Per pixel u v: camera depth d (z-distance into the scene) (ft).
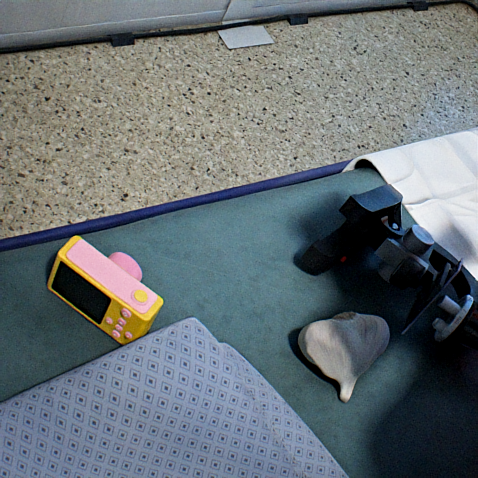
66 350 2.139
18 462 1.724
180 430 1.931
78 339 2.176
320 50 7.073
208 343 2.044
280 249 2.668
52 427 1.803
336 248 2.616
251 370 2.176
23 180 5.076
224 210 2.689
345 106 6.755
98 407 1.860
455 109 7.298
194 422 1.950
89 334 2.201
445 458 2.391
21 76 5.593
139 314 2.136
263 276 2.574
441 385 2.567
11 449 1.731
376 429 2.369
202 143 5.901
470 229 3.060
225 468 1.945
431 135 6.951
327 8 7.444
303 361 2.430
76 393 1.859
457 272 2.528
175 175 5.621
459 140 3.349
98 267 2.169
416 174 3.119
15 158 5.153
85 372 1.894
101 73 5.922
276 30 7.009
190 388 1.959
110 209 5.225
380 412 2.414
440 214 3.049
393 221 2.740
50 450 1.778
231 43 6.668
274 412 2.101
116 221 3.012
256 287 2.538
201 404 1.964
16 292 2.184
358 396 2.422
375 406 2.421
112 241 2.434
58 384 1.862
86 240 2.412
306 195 2.866
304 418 2.302
